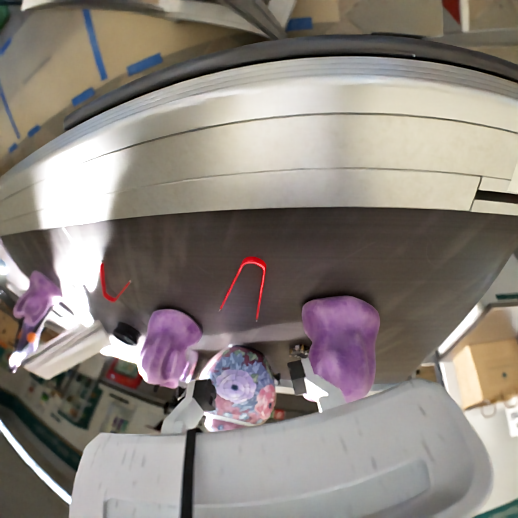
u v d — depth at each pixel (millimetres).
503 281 709
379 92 98
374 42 109
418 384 91
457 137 104
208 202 172
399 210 166
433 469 53
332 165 136
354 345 211
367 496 54
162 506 58
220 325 351
